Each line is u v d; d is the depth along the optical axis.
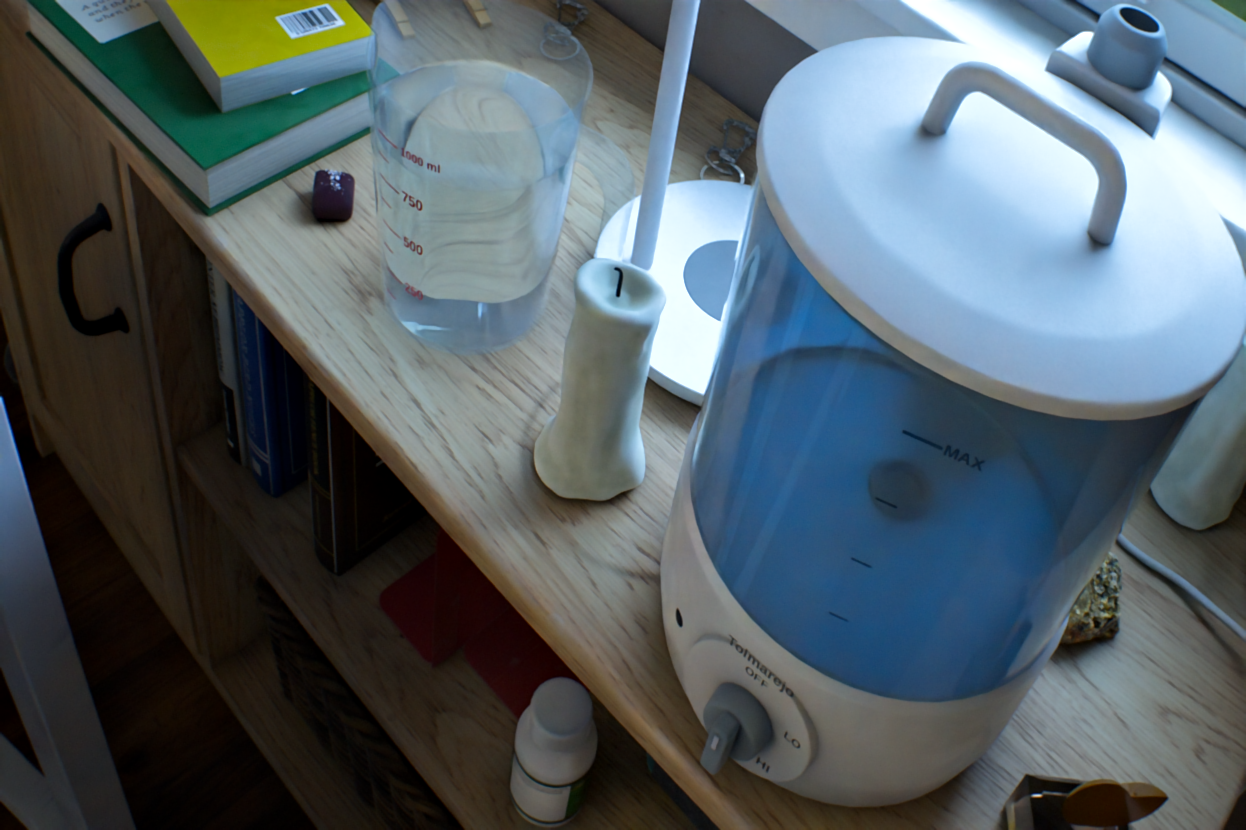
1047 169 0.420
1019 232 0.388
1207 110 0.704
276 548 0.907
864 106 0.424
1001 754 0.543
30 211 1.026
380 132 0.576
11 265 1.145
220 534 1.056
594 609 0.555
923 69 0.453
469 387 0.636
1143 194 0.423
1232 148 0.692
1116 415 0.348
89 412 1.135
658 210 0.683
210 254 0.679
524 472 0.604
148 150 0.711
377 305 0.664
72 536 1.311
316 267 0.675
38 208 1.002
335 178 0.709
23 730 1.139
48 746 0.754
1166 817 0.534
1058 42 0.739
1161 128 0.689
